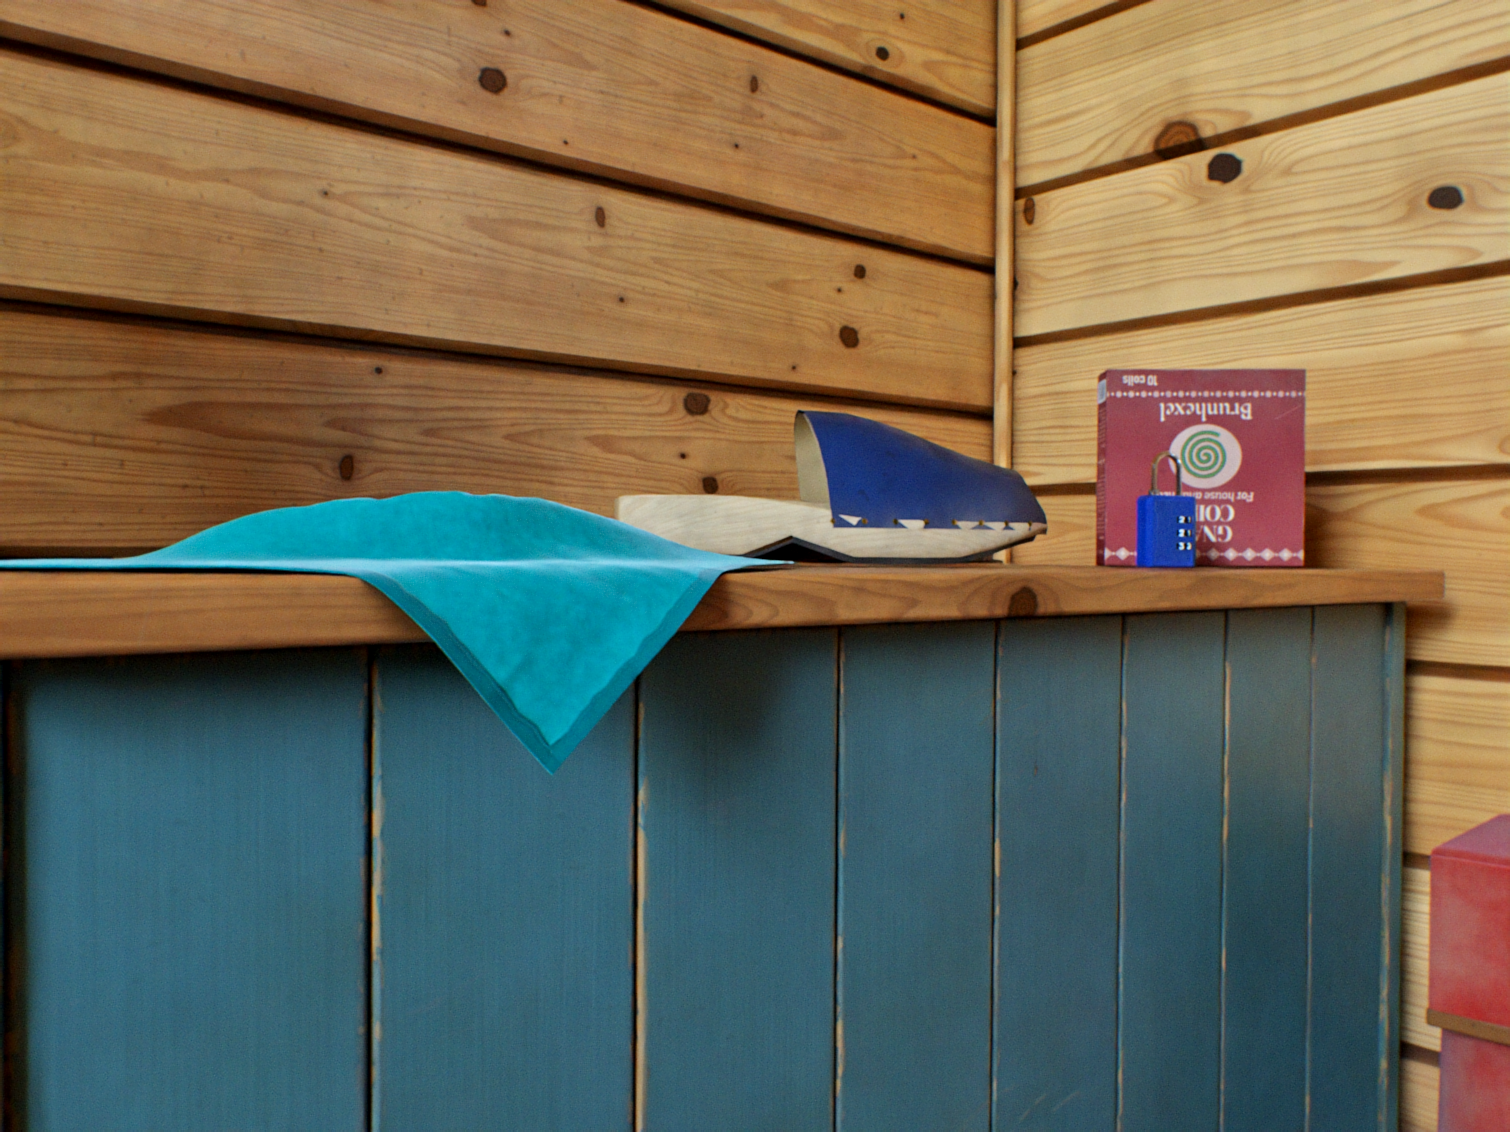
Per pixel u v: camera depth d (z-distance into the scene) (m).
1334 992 0.807
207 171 0.744
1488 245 0.882
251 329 0.777
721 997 0.486
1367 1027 0.838
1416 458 0.919
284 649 0.377
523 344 0.879
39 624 0.312
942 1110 0.569
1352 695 0.817
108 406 0.711
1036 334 1.181
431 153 0.833
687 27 0.965
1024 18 1.188
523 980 0.430
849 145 1.076
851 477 0.708
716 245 0.987
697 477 0.978
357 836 0.392
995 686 0.590
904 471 0.712
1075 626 0.626
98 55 0.711
